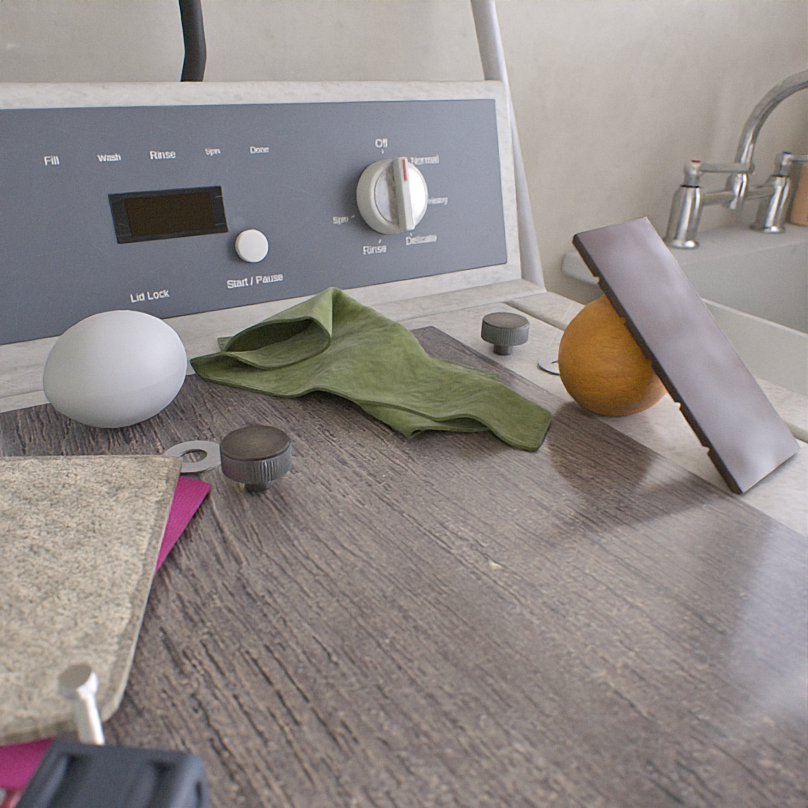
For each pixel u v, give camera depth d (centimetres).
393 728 23.5
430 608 28.4
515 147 75.1
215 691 24.6
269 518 33.4
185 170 51.8
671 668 26.0
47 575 27.8
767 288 108.0
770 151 115.6
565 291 103.4
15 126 46.0
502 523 33.6
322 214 57.7
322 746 22.8
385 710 24.1
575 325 43.0
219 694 24.5
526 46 83.7
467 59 80.4
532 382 47.5
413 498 35.2
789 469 39.0
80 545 29.5
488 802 21.3
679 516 34.4
